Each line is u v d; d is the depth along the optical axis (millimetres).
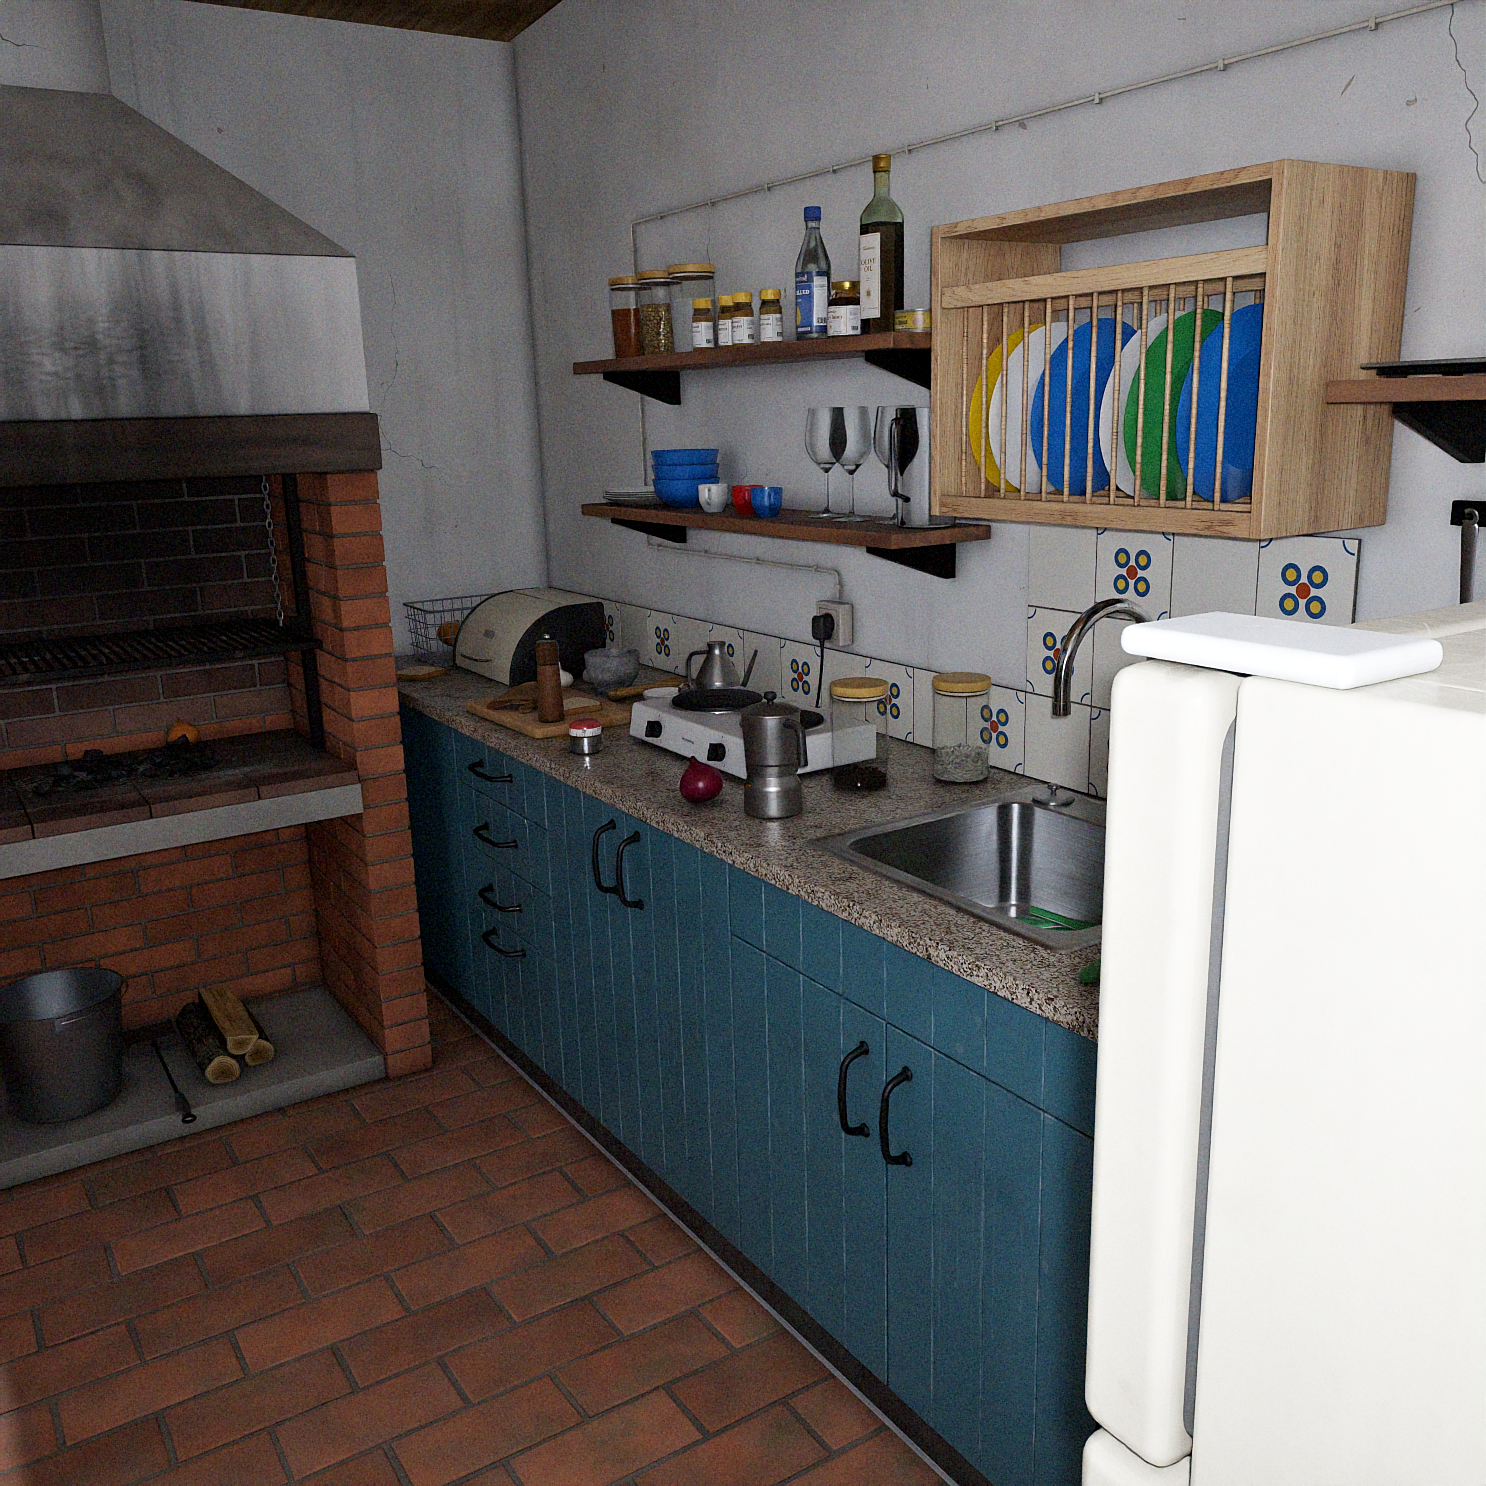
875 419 2556
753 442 2914
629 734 2742
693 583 3223
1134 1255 584
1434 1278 464
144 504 3193
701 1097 2328
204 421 2727
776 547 2903
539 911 2821
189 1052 3288
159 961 3413
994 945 1628
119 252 2602
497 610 3442
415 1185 2803
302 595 3159
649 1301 2417
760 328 2548
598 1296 2436
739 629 3068
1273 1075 507
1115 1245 593
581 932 2653
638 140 3116
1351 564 1770
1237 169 1549
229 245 2714
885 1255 1922
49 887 3241
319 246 2811
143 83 3127
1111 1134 584
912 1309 1884
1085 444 1925
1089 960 1577
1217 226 1870
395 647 3708
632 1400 2181
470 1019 3517
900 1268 1893
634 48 3068
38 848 2705
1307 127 1737
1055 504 1870
